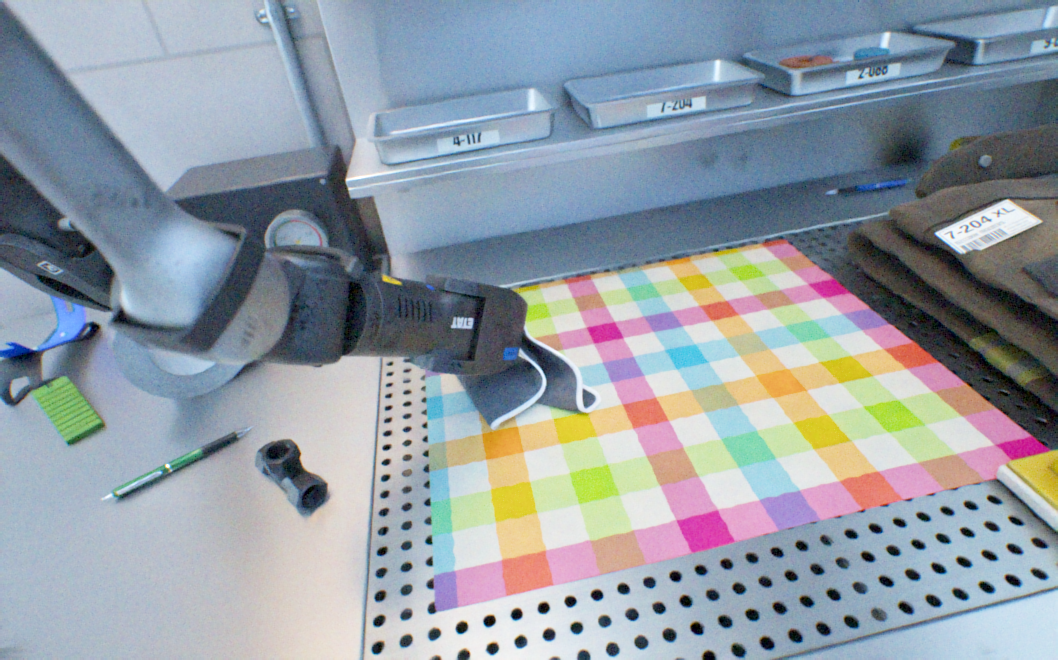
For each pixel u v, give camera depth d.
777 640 0.389
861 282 0.726
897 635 0.382
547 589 0.436
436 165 0.698
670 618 0.408
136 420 0.658
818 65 0.771
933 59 0.763
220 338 0.308
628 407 0.587
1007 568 0.411
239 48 0.781
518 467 0.537
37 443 0.644
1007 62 0.786
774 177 0.980
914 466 0.490
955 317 0.613
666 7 0.808
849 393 0.568
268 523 0.516
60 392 0.671
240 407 0.656
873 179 0.972
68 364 0.772
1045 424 0.766
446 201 0.900
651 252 0.849
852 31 0.872
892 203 0.892
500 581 0.445
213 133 0.831
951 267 0.626
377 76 0.789
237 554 0.493
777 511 0.469
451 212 0.911
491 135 0.710
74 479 0.590
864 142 0.975
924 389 0.562
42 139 0.239
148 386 0.641
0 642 0.450
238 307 0.312
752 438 0.535
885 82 0.771
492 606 0.430
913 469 0.487
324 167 0.743
